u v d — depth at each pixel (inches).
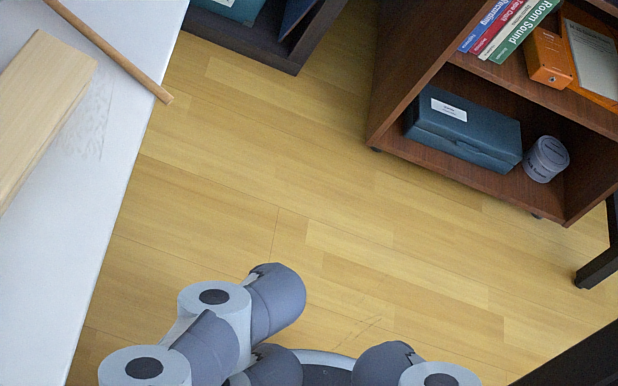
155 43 32.81
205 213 65.65
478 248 75.85
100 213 27.87
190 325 9.28
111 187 28.58
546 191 79.64
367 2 87.90
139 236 62.14
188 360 8.76
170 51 32.96
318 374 50.10
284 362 10.96
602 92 71.24
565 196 80.30
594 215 85.33
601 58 74.14
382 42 79.97
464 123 75.20
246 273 64.34
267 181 69.85
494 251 76.50
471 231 76.60
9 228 26.18
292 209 69.40
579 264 80.46
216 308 9.66
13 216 26.46
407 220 74.03
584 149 80.10
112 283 59.22
